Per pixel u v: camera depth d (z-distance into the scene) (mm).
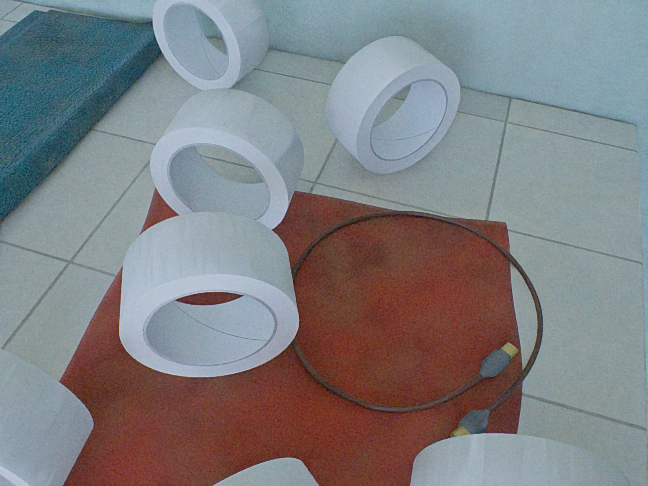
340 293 457
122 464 366
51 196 519
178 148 433
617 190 544
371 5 617
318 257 480
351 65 494
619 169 563
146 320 351
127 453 371
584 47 577
